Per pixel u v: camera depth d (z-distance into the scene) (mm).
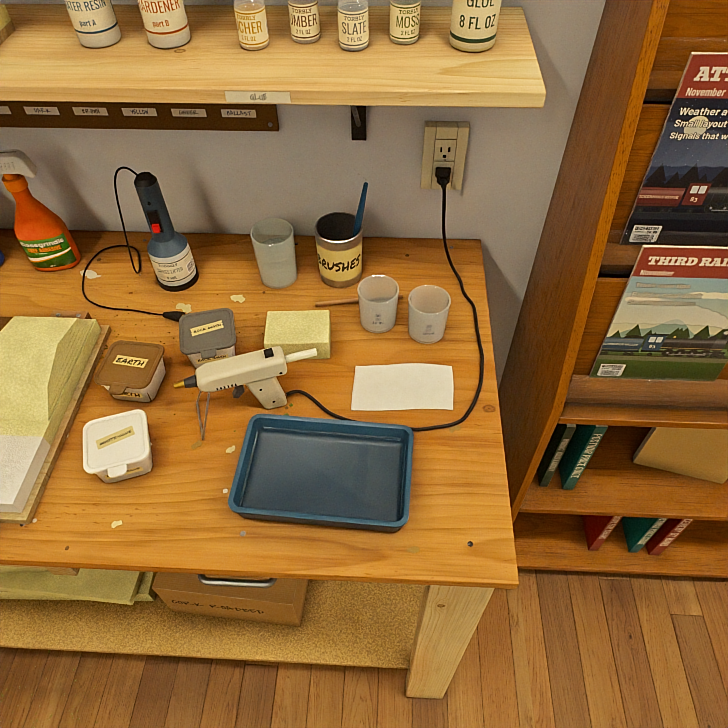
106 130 994
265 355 803
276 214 1109
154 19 716
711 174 815
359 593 1390
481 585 732
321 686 1464
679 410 1020
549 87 900
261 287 1051
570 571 1631
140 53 739
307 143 993
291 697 1449
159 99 695
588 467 1347
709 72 718
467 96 673
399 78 690
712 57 706
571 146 936
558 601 1582
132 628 1348
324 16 800
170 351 961
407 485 763
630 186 841
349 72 700
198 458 837
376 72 699
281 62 719
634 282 869
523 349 1224
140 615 1365
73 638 1336
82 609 1375
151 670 1491
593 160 831
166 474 822
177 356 954
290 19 734
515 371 1294
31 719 1428
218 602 1269
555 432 1207
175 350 962
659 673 1471
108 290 1051
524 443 1188
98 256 1108
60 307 1026
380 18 794
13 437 819
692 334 939
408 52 731
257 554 750
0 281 1069
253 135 987
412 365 935
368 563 741
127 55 736
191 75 701
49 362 842
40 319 901
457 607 892
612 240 910
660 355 977
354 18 701
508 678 1469
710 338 943
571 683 1460
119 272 1080
